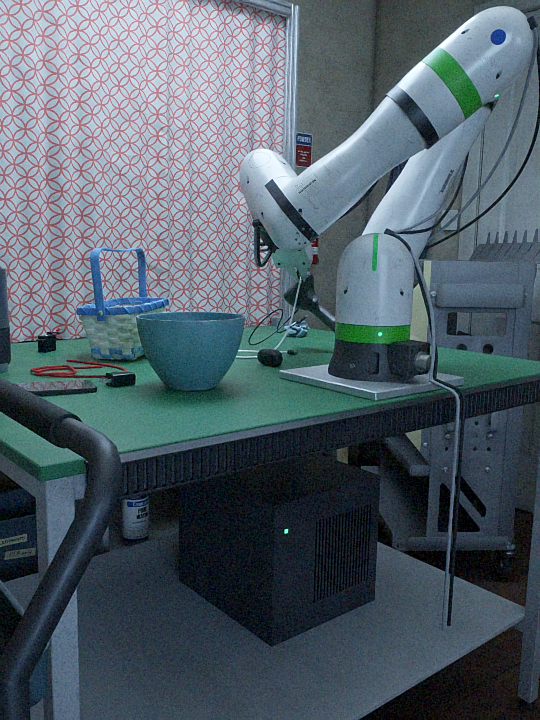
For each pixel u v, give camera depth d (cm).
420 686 165.7
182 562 166.6
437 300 202.9
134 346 138.9
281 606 141.3
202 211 196.0
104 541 203.5
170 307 194.5
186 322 105.1
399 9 308.4
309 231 118.5
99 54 169.3
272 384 119.4
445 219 297.3
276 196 119.0
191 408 100.0
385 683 130.1
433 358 112.4
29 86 159.8
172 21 182.0
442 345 207.2
